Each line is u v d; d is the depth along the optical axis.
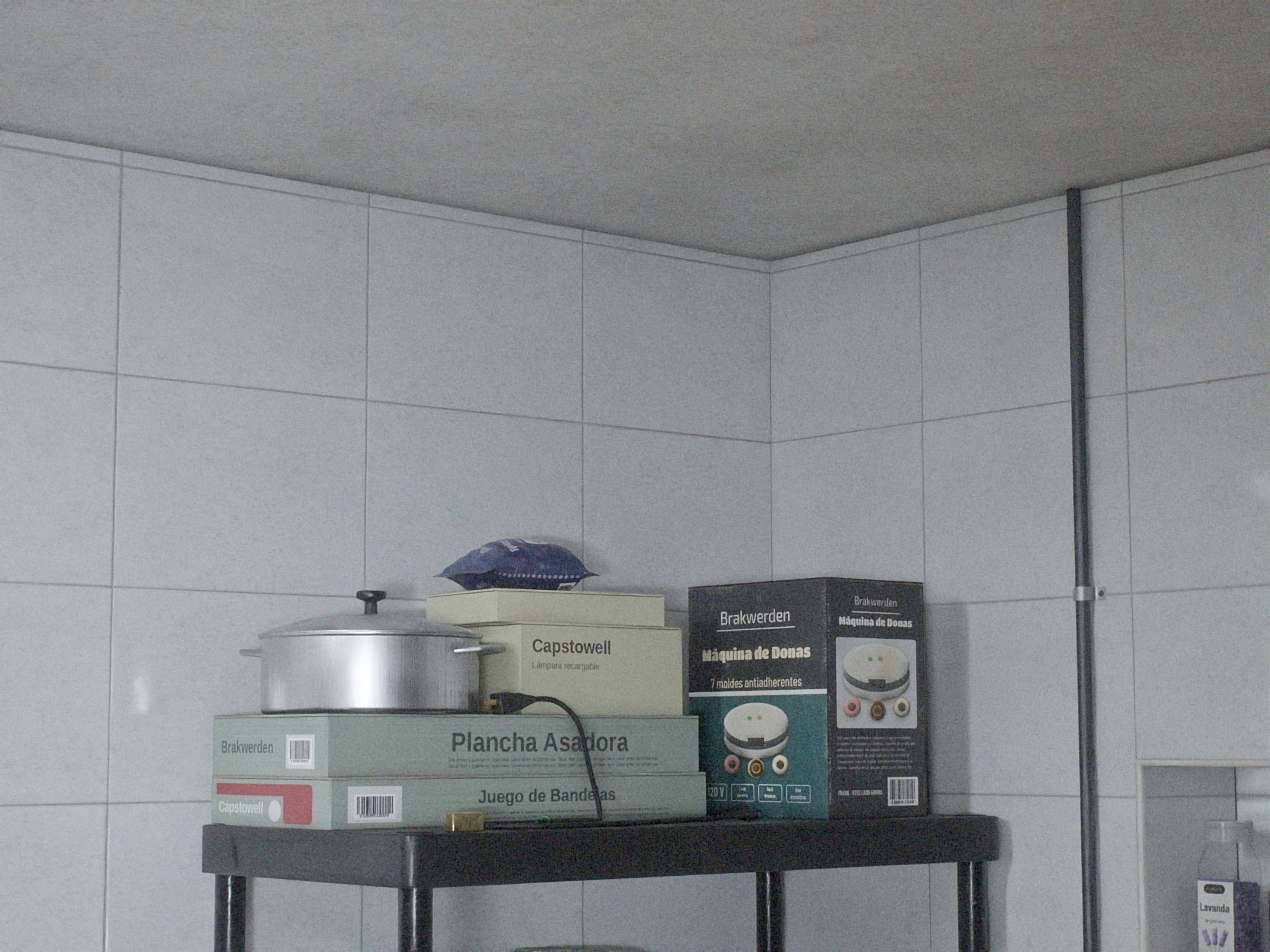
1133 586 2.994
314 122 2.751
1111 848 2.993
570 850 2.645
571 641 2.936
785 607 3.053
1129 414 3.017
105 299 2.847
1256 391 2.873
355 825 2.666
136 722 2.826
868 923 3.305
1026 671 3.118
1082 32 2.409
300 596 2.985
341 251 3.067
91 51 2.467
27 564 2.755
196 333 2.922
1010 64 2.522
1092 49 2.468
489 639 2.930
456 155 2.907
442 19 2.361
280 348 2.997
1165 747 2.939
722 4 2.315
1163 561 2.961
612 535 3.314
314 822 2.672
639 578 3.338
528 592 2.915
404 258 3.129
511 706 2.828
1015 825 3.115
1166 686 2.945
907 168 2.979
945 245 3.280
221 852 2.796
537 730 2.845
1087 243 3.089
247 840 2.760
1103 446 3.046
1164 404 2.976
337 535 3.027
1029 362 3.150
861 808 3.006
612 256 3.357
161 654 2.855
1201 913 2.964
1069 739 3.056
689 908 3.344
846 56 2.491
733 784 3.105
